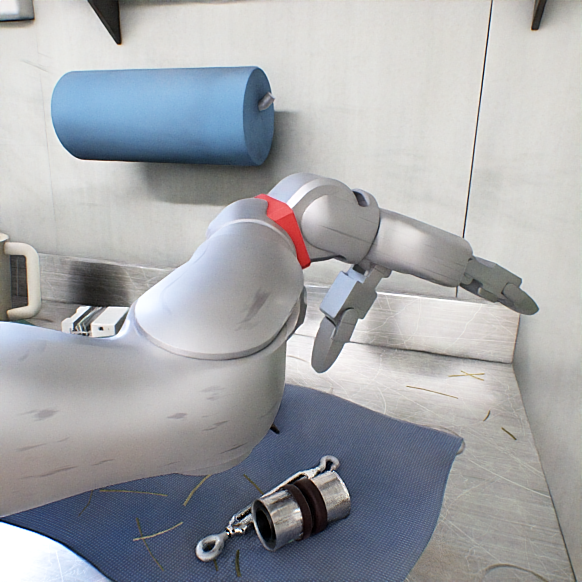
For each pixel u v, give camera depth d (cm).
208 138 58.4
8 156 85.5
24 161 84.7
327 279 74.0
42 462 15.4
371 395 57.8
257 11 67.3
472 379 62.3
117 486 41.8
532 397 69.4
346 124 67.6
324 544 36.3
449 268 36.1
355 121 67.1
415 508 40.0
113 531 37.0
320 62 66.5
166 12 71.0
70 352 17.0
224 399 18.0
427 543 36.6
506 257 65.8
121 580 32.9
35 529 37.0
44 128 81.9
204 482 42.5
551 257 64.2
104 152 64.8
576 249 63.1
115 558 34.6
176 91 58.1
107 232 83.4
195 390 17.6
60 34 76.8
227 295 20.7
